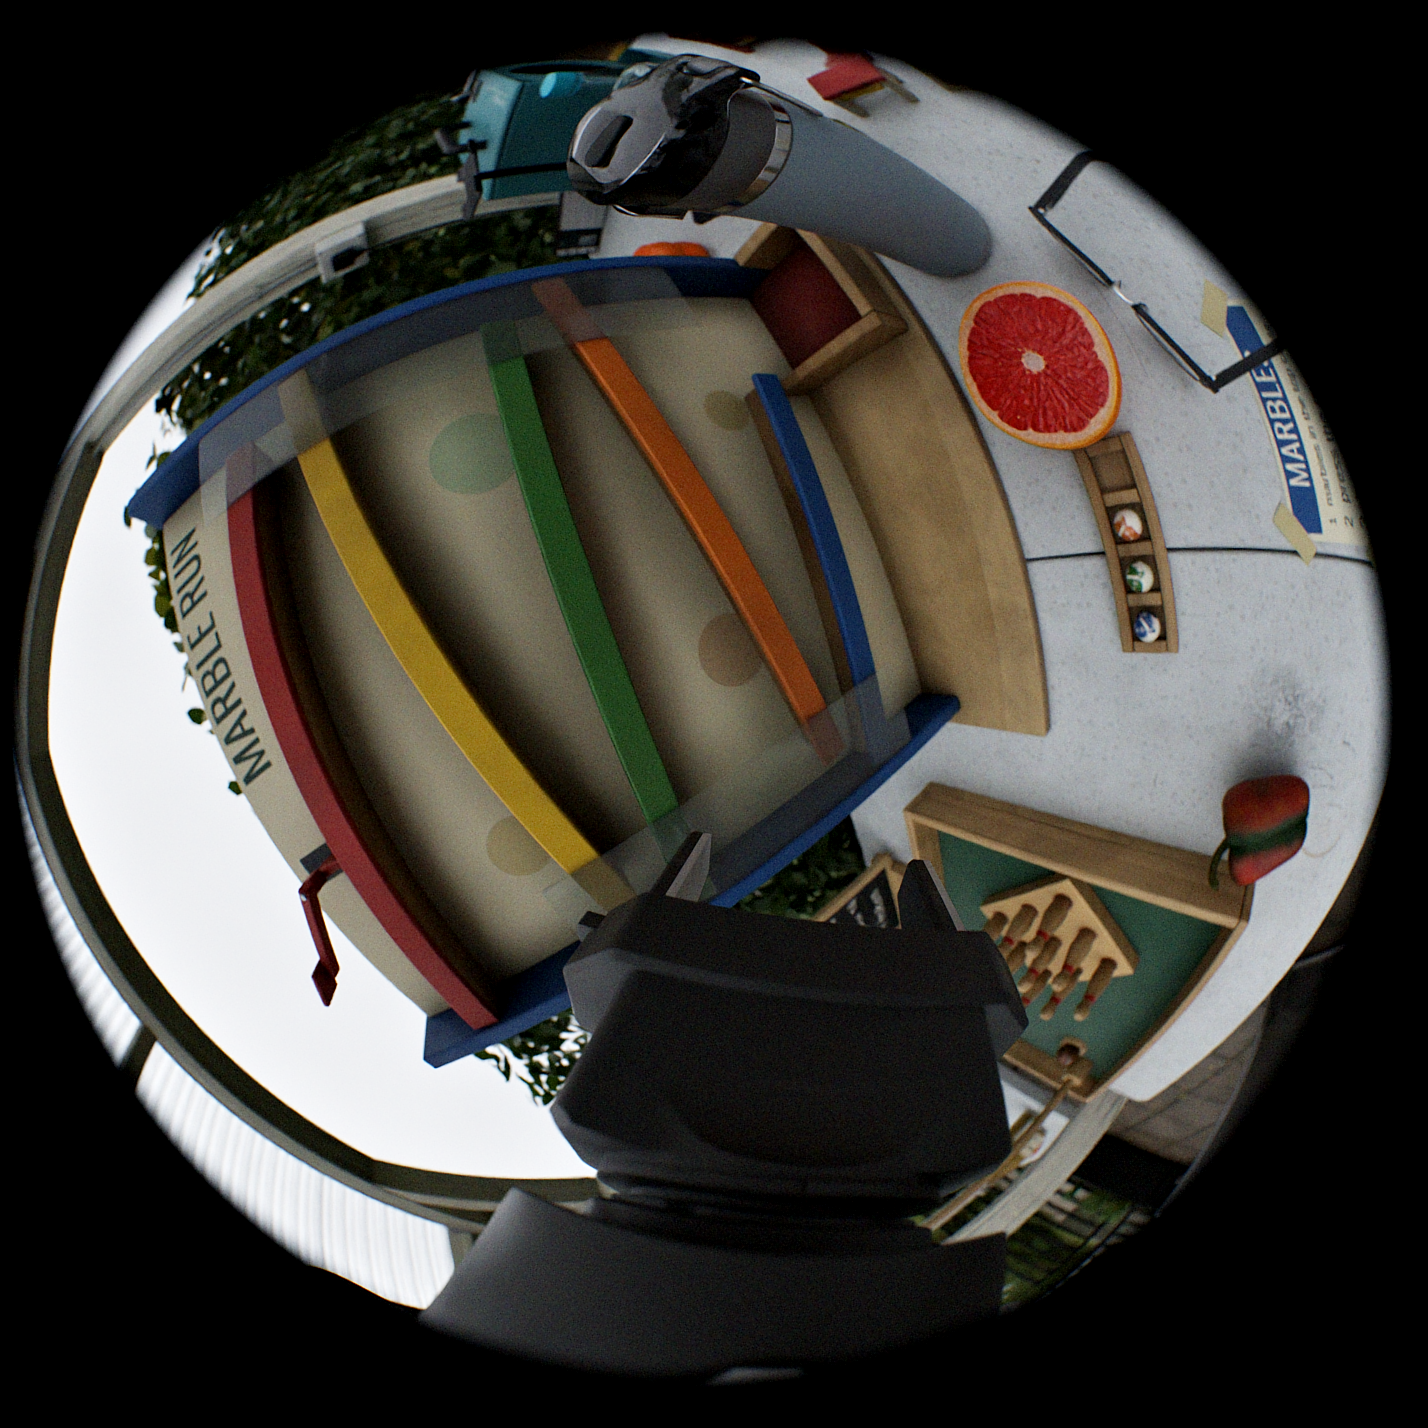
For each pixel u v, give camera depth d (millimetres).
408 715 216
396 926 183
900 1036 59
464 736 197
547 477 198
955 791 436
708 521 241
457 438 204
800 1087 50
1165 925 192
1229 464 66
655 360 250
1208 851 156
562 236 307
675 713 290
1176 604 150
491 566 228
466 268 421
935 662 368
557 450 234
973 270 125
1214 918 116
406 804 218
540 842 219
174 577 114
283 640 151
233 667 154
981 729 372
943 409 221
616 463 252
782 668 274
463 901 237
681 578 281
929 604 340
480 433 210
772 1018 66
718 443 280
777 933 88
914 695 397
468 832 237
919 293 174
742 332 276
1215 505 92
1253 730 108
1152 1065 181
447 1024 216
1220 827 144
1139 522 141
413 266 327
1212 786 151
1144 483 129
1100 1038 278
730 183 63
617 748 233
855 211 82
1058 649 259
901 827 579
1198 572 125
